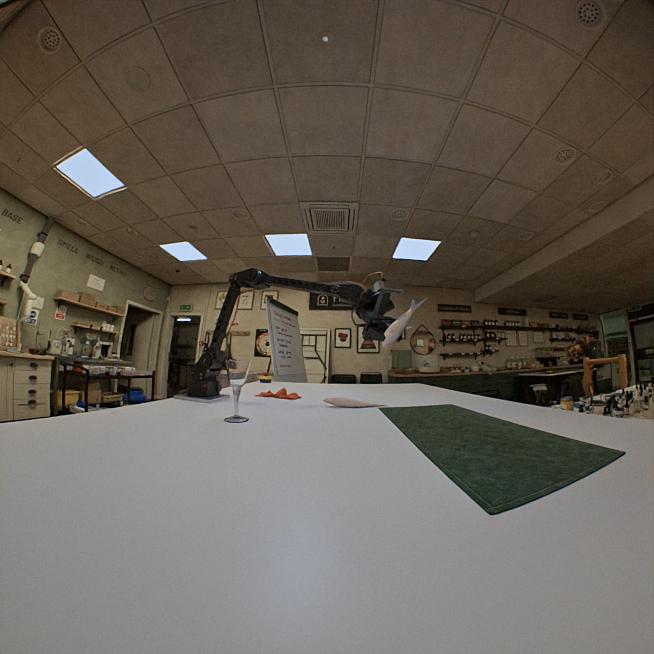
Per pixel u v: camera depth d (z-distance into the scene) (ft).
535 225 6.410
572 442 0.822
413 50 1.786
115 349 8.674
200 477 0.663
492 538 0.362
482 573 0.253
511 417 1.586
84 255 6.263
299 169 4.991
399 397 3.183
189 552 0.286
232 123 3.268
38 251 3.722
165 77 1.695
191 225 7.032
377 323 1.969
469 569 0.275
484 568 0.266
